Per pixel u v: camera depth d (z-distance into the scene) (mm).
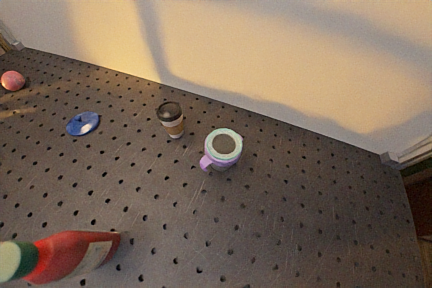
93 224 307
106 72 581
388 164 477
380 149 485
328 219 365
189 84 533
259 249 315
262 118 531
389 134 427
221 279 288
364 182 436
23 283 222
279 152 460
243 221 343
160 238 305
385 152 482
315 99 424
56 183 333
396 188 436
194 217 336
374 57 293
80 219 302
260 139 479
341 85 367
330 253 322
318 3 258
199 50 416
